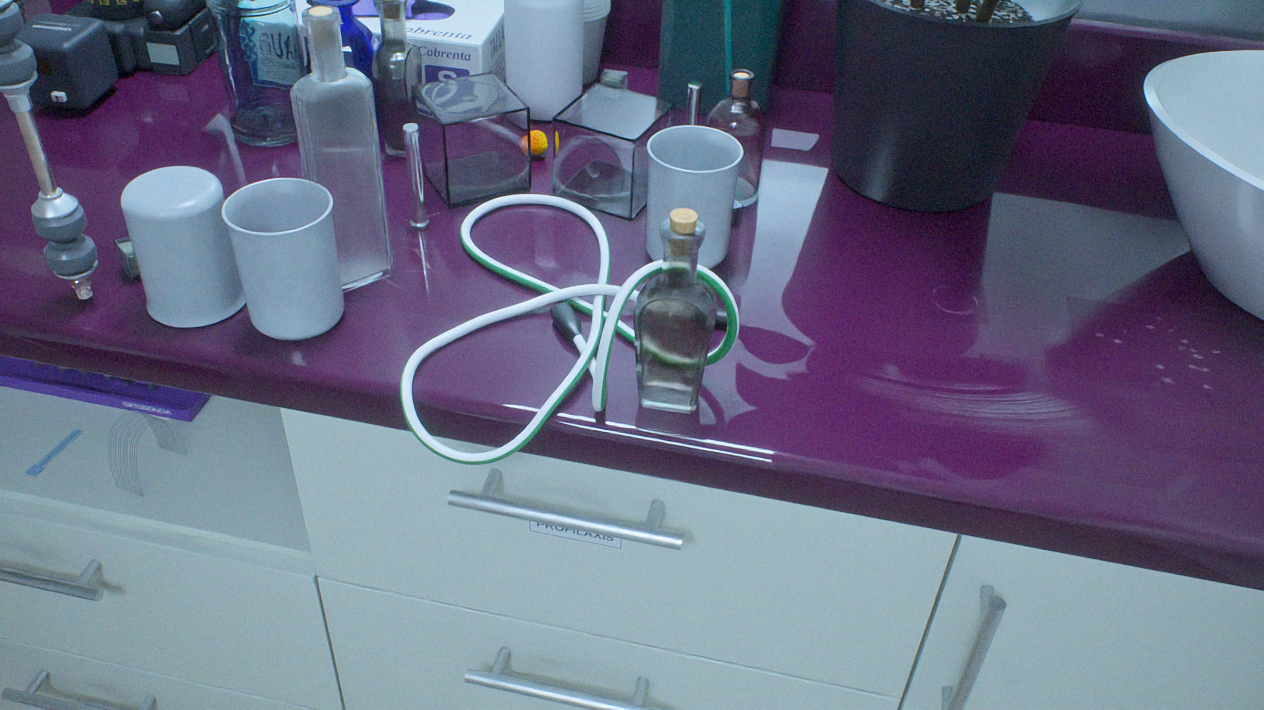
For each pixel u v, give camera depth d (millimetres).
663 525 806
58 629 1093
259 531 968
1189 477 711
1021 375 785
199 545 965
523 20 987
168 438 1053
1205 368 800
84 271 787
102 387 1103
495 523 846
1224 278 843
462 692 1004
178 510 983
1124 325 837
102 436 1052
